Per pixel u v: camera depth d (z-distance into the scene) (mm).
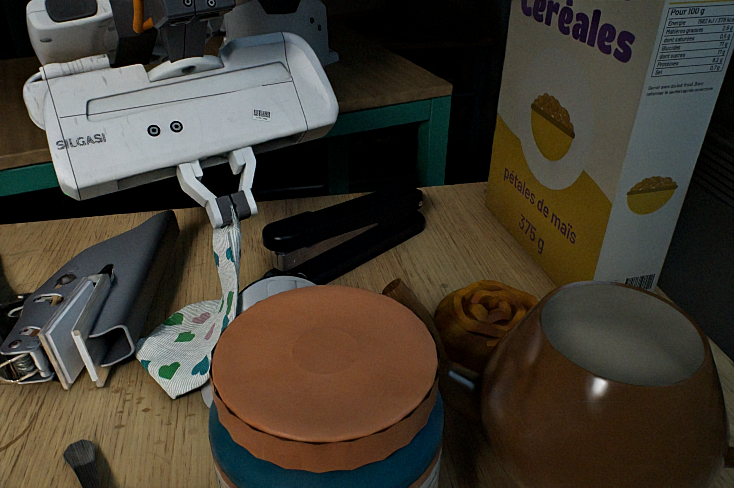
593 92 451
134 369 448
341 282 538
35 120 409
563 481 309
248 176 444
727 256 1282
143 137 416
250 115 445
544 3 497
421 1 2307
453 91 2434
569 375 305
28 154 681
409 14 2321
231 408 222
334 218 526
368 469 226
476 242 595
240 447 234
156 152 417
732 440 400
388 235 581
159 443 393
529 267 561
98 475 373
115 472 375
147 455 386
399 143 2478
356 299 275
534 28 516
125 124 414
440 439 250
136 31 408
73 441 394
